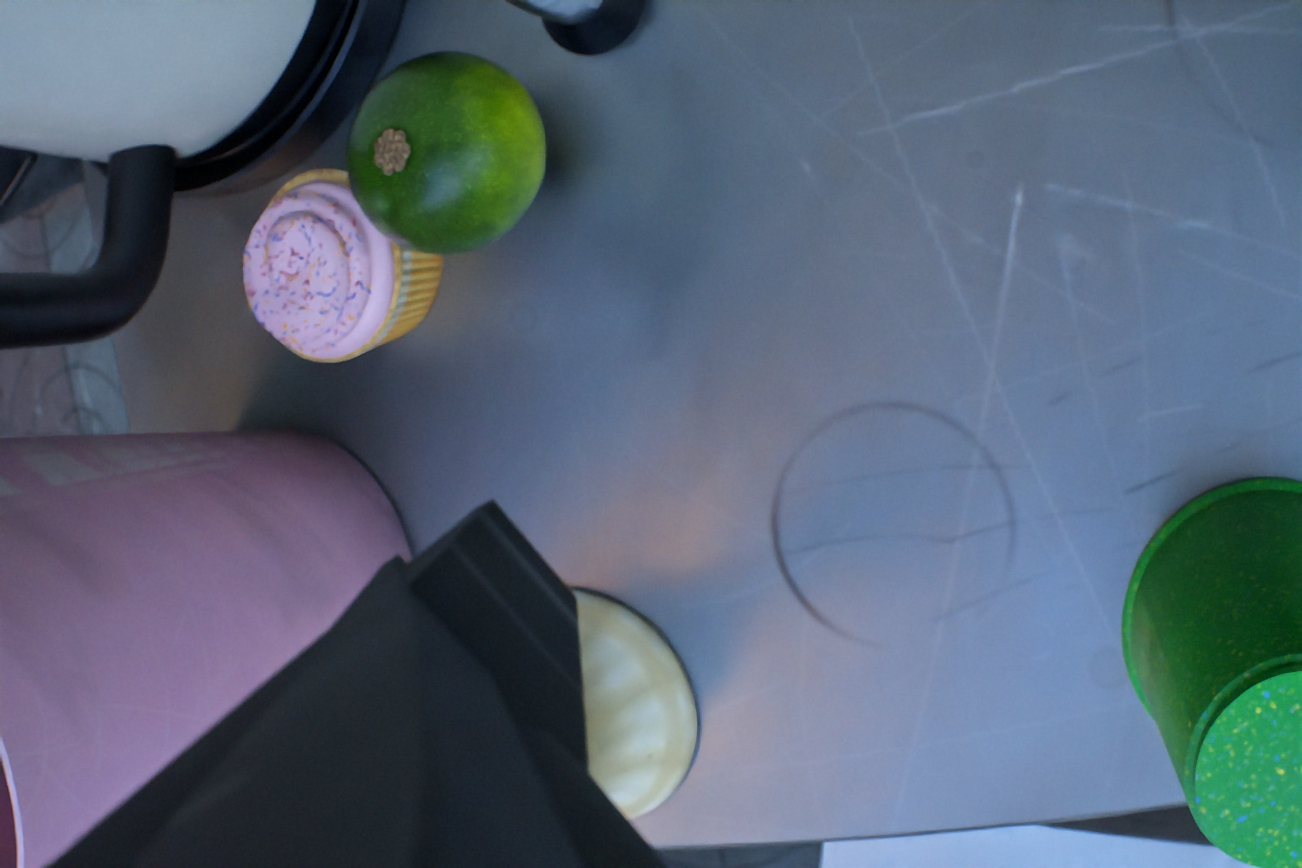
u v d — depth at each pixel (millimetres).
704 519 378
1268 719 221
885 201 341
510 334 394
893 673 362
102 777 278
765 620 375
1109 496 329
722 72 353
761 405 365
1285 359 303
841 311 351
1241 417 311
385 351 414
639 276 373
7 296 313
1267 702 221
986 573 346
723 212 360
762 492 369
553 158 378
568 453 392
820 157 346
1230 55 296
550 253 384
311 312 358
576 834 62
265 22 352
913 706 361
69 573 286
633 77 364
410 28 391
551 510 398
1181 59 301
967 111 327
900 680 361
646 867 63
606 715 369
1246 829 226
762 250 357
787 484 366
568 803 65
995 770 354
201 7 328
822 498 362
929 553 352
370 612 65
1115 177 314
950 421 344
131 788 290
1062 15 312
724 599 379
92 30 301
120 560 304
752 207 356
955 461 345
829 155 345
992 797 355
